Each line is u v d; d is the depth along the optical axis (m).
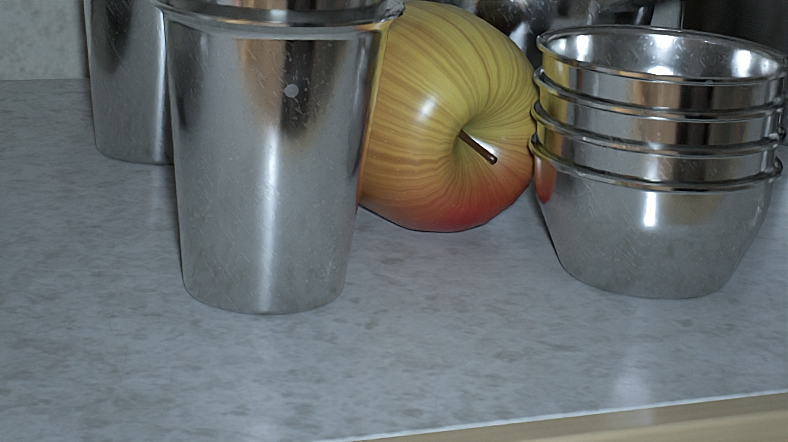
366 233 0.503
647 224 0.444
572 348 0.419
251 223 0.419
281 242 0.421
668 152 0.437
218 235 0.423
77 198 0.520
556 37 0.489
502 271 0.476
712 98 0.438
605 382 0.398
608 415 0.378
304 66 0.408
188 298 0.437
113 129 0.564
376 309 0.438
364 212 0.525
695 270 0.454
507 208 0.540
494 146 0.497
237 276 0.424
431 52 0.479
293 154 0.415
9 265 0.453
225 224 0.421
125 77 0.556
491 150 0.497
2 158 0.561
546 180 0.465
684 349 0.423
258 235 0.420
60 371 0.383
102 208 0.511
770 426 0.386
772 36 0.647
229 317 0.425
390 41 0.486
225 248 0.423
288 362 0.397
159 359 0.394
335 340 0.414
